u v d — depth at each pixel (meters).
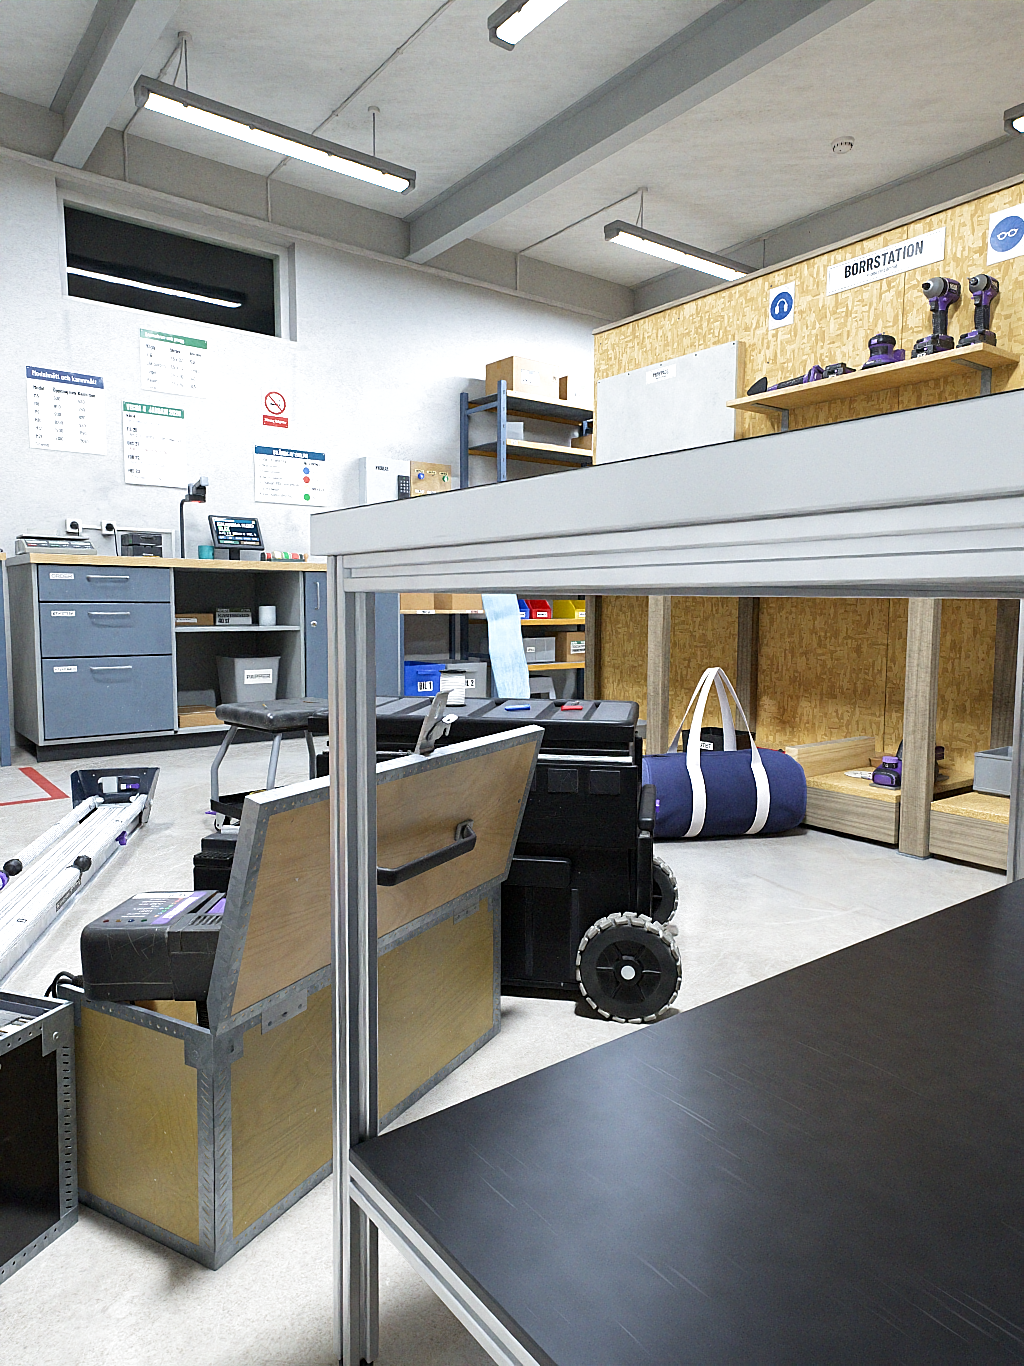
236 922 0.901
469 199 4.976
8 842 2.635
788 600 3.431
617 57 3.857
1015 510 0.328
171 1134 0.979
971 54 3.864
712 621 3.729
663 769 2.603
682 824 2.595
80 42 3.782
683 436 3.733
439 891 1.263
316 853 0.981
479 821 1.304
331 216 5.169
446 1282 0.678
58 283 4.364
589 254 5.977
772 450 0.396
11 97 4.207
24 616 4.009
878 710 3.159
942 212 2.913
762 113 4.291
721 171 4.850
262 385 4.992
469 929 1.378
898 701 3.099
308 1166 1.079
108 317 4.504
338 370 5.256
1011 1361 0.579
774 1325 0.602
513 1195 0.726
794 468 0.388
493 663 3.939
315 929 1.025
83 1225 1.029
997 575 0.334
